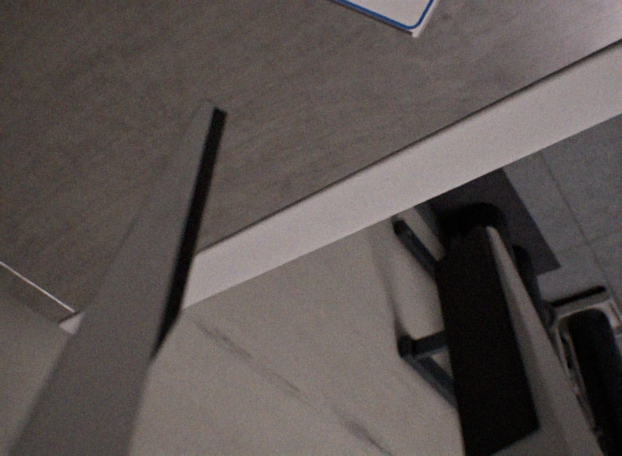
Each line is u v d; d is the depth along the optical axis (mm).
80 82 313
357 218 369
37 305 473
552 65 281
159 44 292
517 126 309
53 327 526
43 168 361
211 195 366
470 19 268
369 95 304
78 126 335
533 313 72
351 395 917
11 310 497
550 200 1623
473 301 77
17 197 382
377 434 937
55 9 282
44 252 422
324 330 927
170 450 581
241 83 305
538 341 68
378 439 933
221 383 683
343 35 280
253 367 744
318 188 354
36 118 333
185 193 56
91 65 304
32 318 511
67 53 300
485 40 275
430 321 1337
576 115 300
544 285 1887
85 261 425
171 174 56
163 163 350
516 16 265
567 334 2012
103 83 312
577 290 1891
